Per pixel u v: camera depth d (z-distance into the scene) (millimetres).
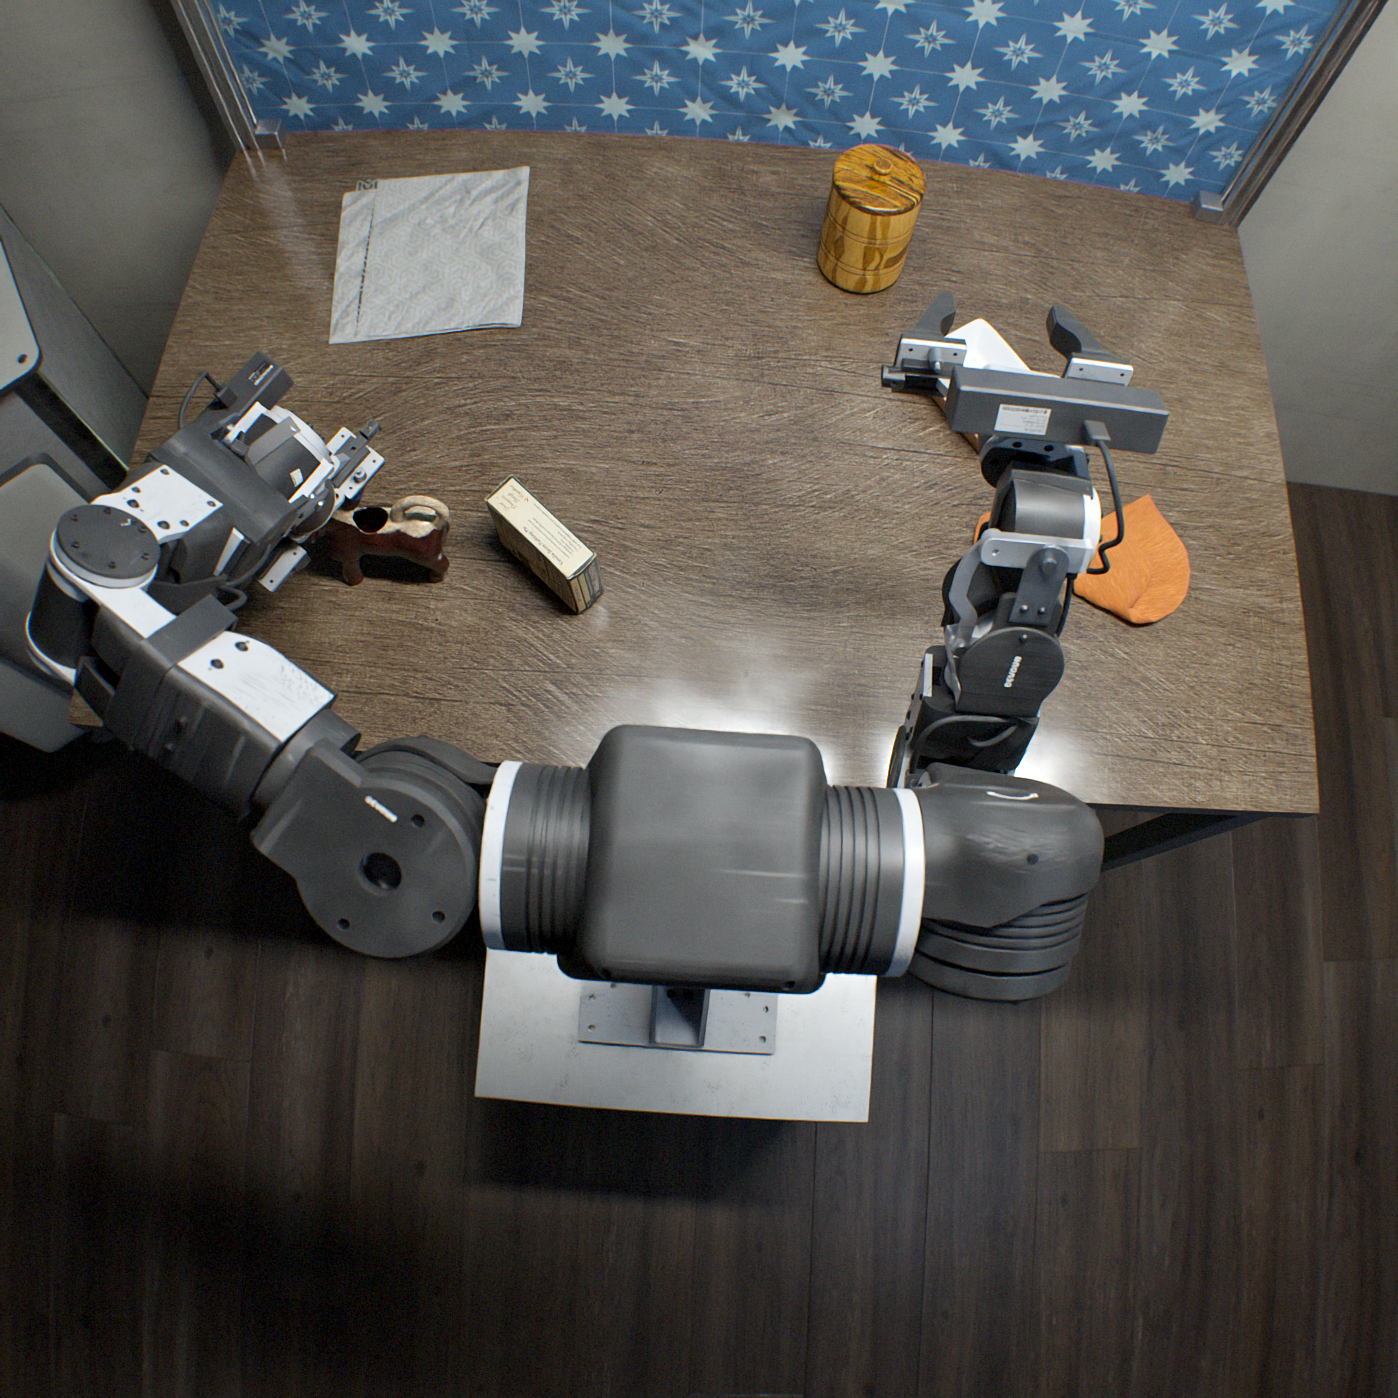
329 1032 1613
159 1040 1592
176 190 1290
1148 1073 1638
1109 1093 1627
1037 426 582
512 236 1094
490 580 990
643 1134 1590
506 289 1078
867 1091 1177
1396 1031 1662
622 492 1020
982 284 1109
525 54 1037
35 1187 1504
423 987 1641
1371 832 1766
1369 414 1695
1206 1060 1645
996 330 1092
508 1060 1173
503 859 501
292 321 1067
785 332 1079
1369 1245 1550
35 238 1357
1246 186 1084
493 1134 1580
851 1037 1194
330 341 1058
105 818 1692
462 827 505
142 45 1034
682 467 1030
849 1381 1484
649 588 994
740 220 1121
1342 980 1687
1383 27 924
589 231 1109
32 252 1264
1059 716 973
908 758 743
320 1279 1497
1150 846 1254
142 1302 1463
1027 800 530
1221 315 1117
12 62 1025
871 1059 1188
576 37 1013
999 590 654
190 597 592
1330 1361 1489
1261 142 1034
